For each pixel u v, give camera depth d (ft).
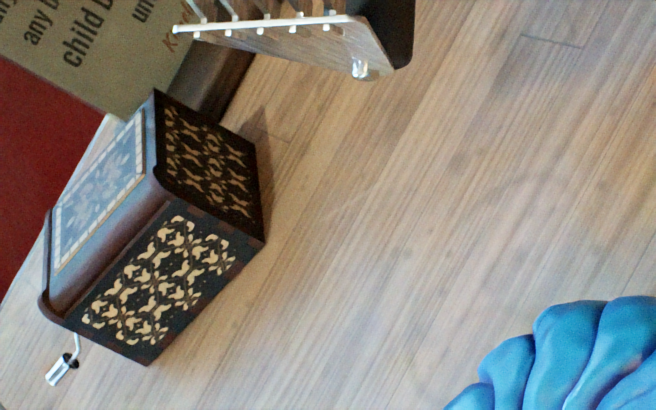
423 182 1.569
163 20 2.059
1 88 3.477
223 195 1.775
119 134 1.852
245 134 1.931
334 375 1.540
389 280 1.538
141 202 1.731
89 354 2.001
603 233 1.317
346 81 1.788
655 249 1.258
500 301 1.386
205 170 1.786
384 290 1.537
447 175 1.541
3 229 3.538
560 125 1.432
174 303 1.802
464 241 1.469
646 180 1.304
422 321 1.465
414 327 1.470
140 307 1.801
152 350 1.842
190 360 1.784
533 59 1.513
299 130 1.825
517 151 1.466
